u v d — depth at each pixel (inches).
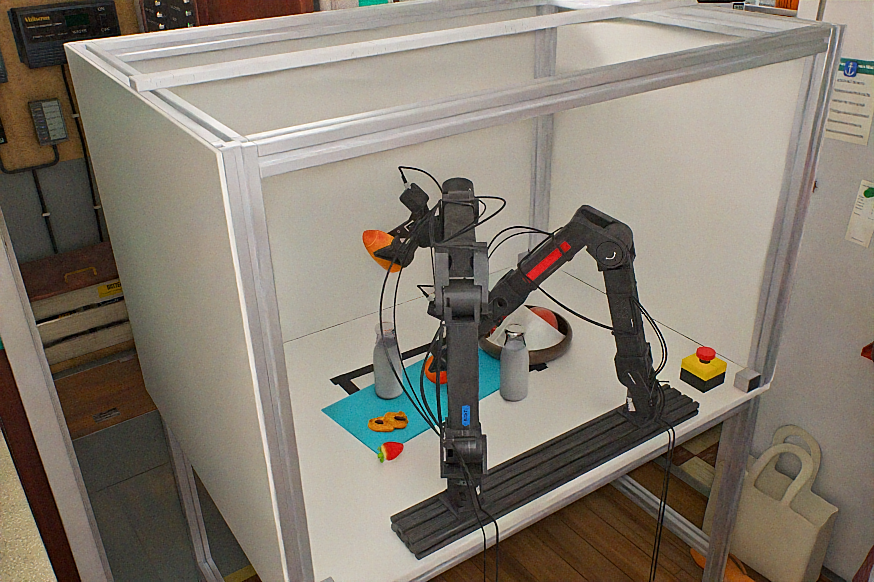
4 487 49.66
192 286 43.90
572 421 64.73
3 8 116.82
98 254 131.98
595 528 93.32
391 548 53.12
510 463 58.62
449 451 54.84
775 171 62.67
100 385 122.26
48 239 132.75
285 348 75.82
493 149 82.04
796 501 85.30
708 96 65.97
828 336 77.71
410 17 69.12
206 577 77.30
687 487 99.02
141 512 97.63
